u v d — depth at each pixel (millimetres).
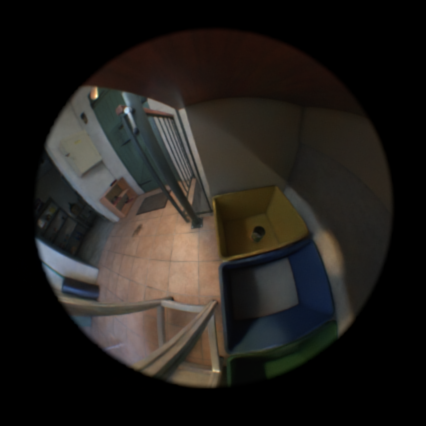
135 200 1428
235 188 493
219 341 200
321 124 116
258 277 365
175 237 756
